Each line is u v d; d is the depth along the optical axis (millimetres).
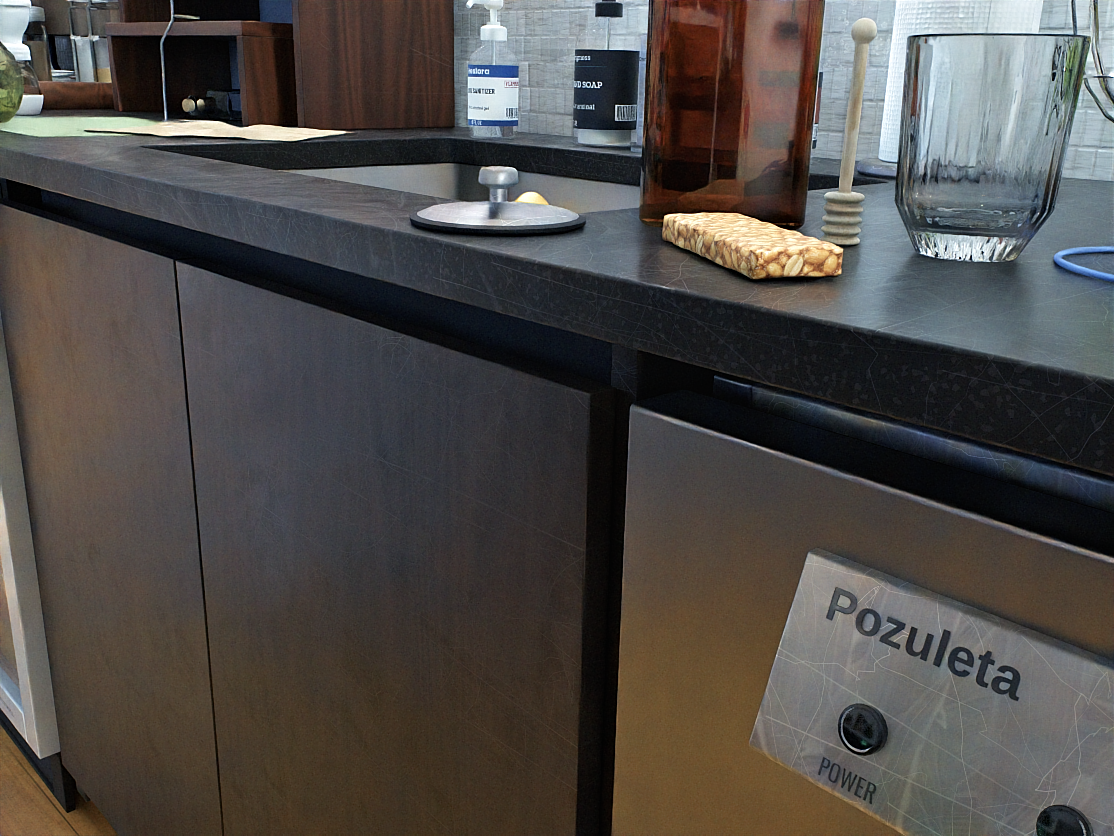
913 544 411
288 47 1443
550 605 583
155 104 1761
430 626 677
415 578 679
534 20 1431
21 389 1208
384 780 761
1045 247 576
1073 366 341
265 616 854
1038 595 379
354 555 730
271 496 805
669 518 504
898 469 429
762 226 525
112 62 1707
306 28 1366
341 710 789
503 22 1475
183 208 773
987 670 385
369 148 1275
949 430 369
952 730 390
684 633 511
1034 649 376
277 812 911
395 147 1299
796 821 482
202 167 896
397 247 588
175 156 987
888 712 407
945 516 399
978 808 380
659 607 520
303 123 1398
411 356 634
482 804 672
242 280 777
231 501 859
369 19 1422
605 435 543
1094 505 417
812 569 438
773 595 467
